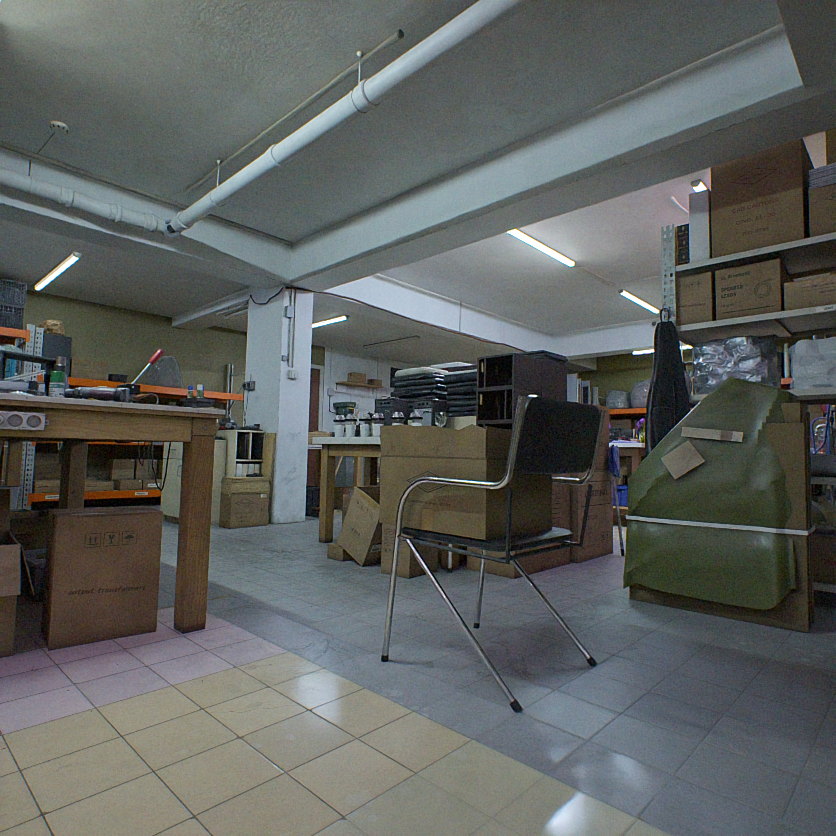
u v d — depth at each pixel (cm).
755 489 233.9
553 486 337.5
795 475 227.5
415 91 298.9
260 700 149.4
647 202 423.0
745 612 231.8
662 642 203.5
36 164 373.9
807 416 242.2
